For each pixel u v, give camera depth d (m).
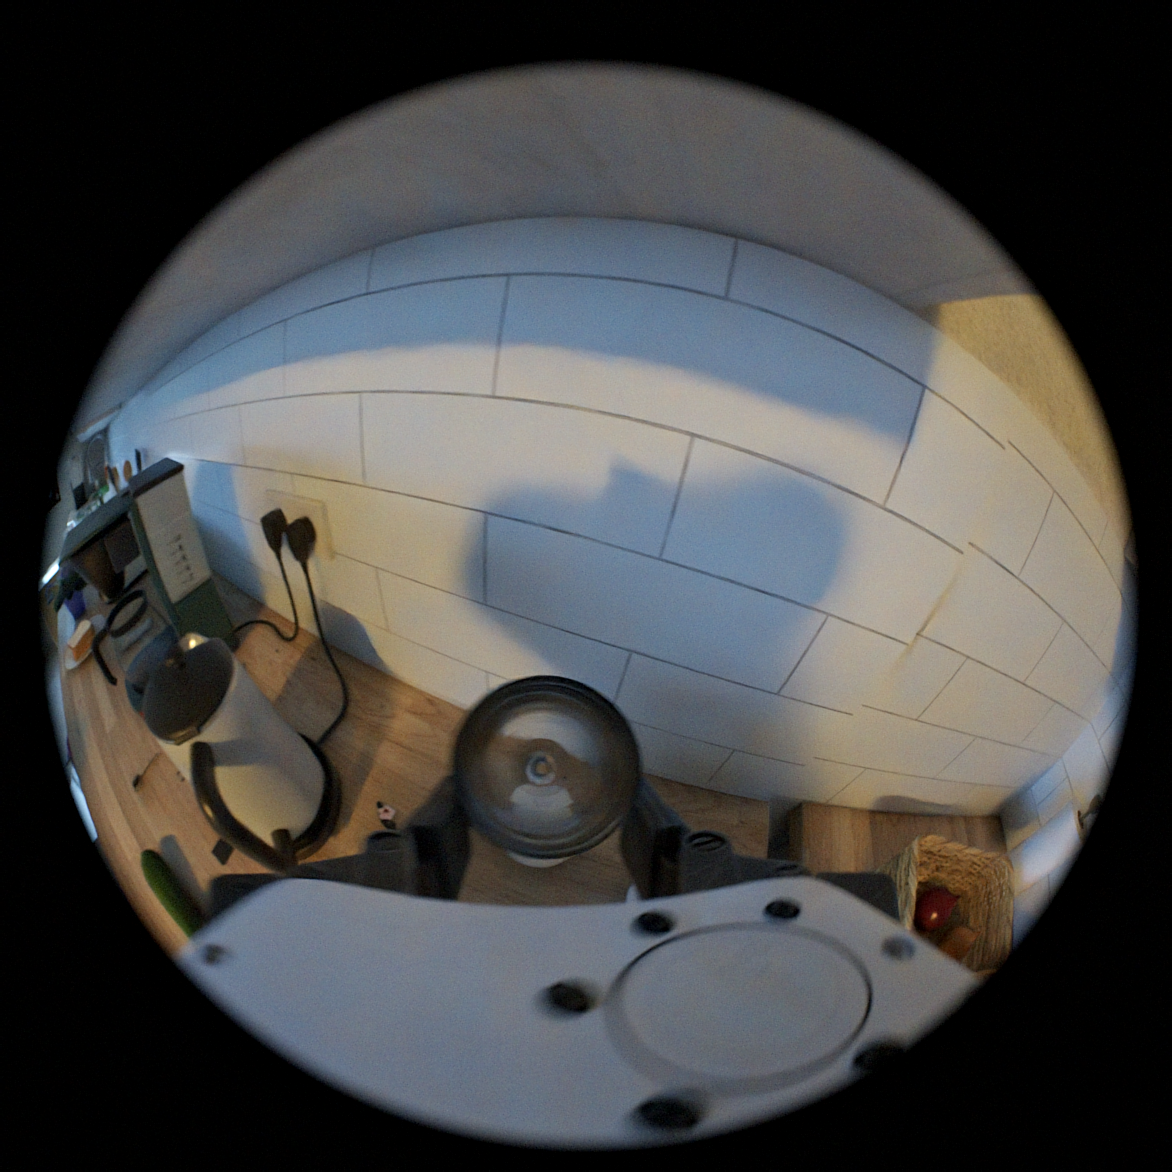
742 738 0.376
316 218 0.090
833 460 0.208
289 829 0.247
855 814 0.404
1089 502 0.095
